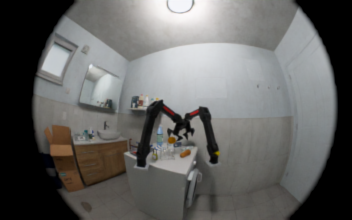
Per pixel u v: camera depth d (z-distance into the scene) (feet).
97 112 3.445
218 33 3.232
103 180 2.122
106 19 1.509
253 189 2.148
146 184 1.535
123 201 1.539
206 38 3.728
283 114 2.444
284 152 2.029
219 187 2.746
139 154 1.504
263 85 2.986
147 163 1.541
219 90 3.548
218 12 2.012
